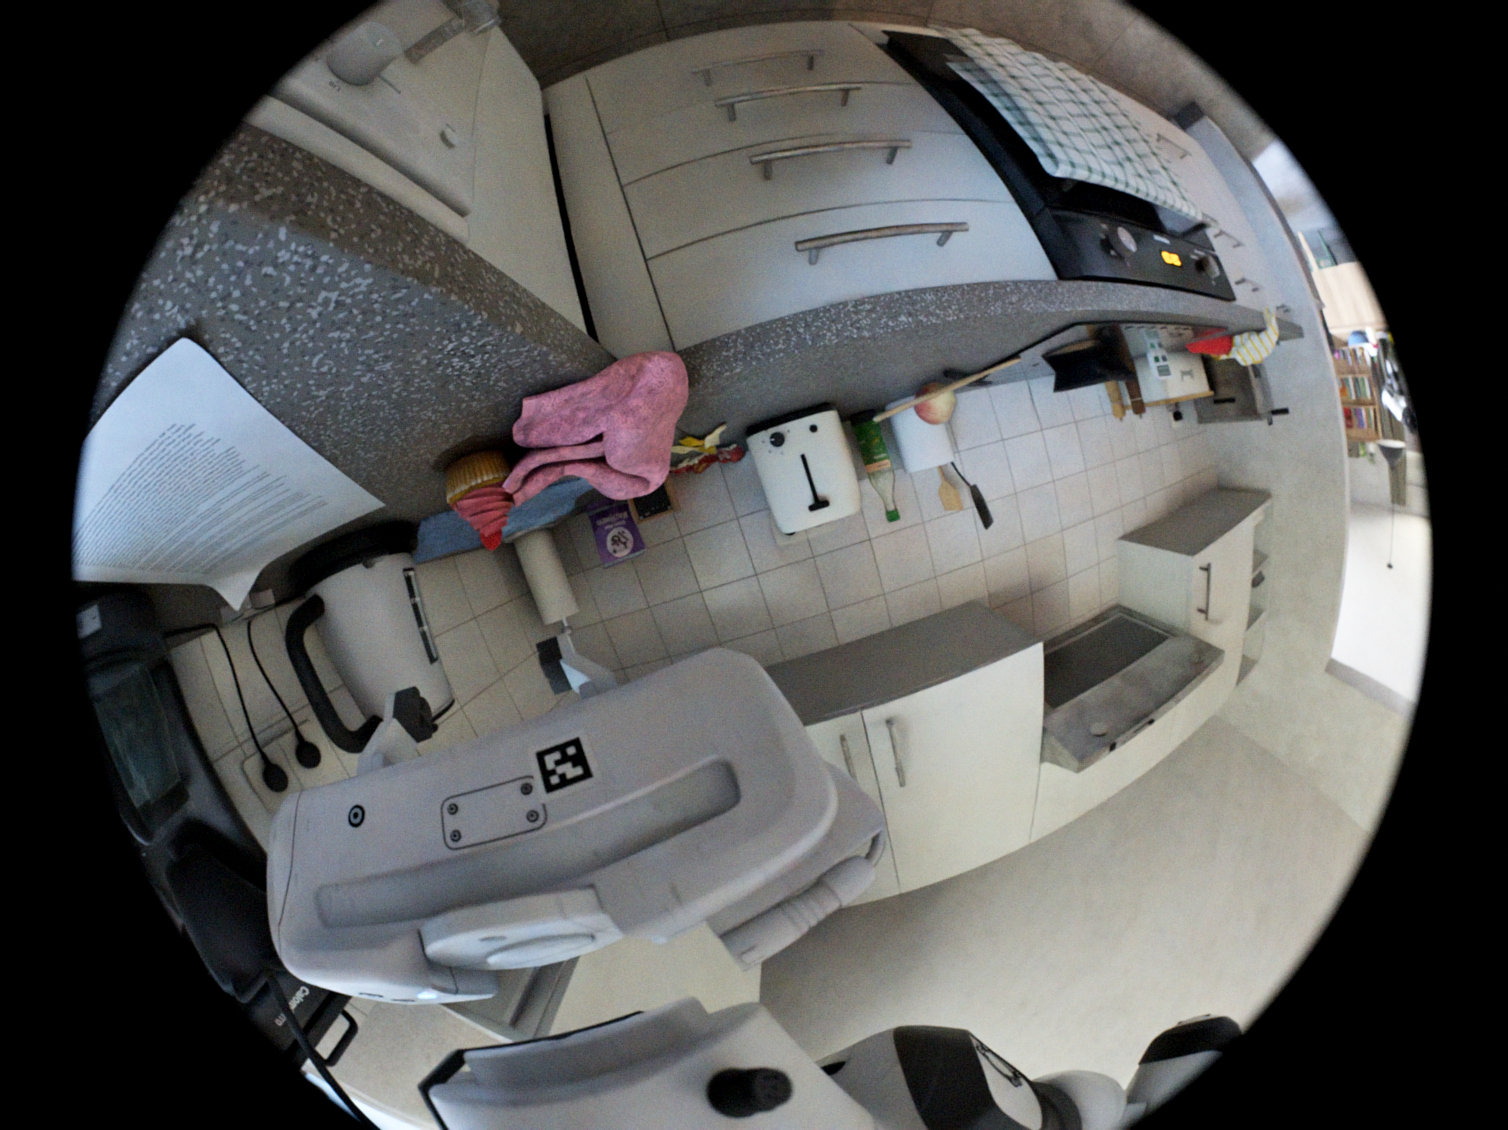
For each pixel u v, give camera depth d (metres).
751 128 0.287
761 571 0.985
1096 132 0.137
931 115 0.256
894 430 0.806
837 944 0.963
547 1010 0.197
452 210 0.112
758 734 0.103
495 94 0.132
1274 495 0.498
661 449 0.346
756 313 0.346
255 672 0.210
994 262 0.311
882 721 0.696
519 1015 0.180
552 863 0.069
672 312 0.349
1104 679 0.703
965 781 0.720
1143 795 0.877
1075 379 0.646
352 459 0.151
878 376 0.493
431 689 0.321
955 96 0.219
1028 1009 0.407
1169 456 0.824
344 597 0.245
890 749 0.708
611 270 0.340
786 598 0.995
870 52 0.219
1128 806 0.888
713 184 0.312
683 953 0.468
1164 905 0.413
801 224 0.320
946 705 0.684
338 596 0.240
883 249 0.321
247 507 0.095
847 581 0.978
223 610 0.120
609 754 0.096
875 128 0.275
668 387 0.269
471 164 0.111
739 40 0.225
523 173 0.216
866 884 0.077
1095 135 0.142
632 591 1.015
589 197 0.317
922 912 0.976
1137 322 0.305
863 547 0.960
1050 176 0.230
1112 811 0.923
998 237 0.301
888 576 0.970
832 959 0.902
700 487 0.953
